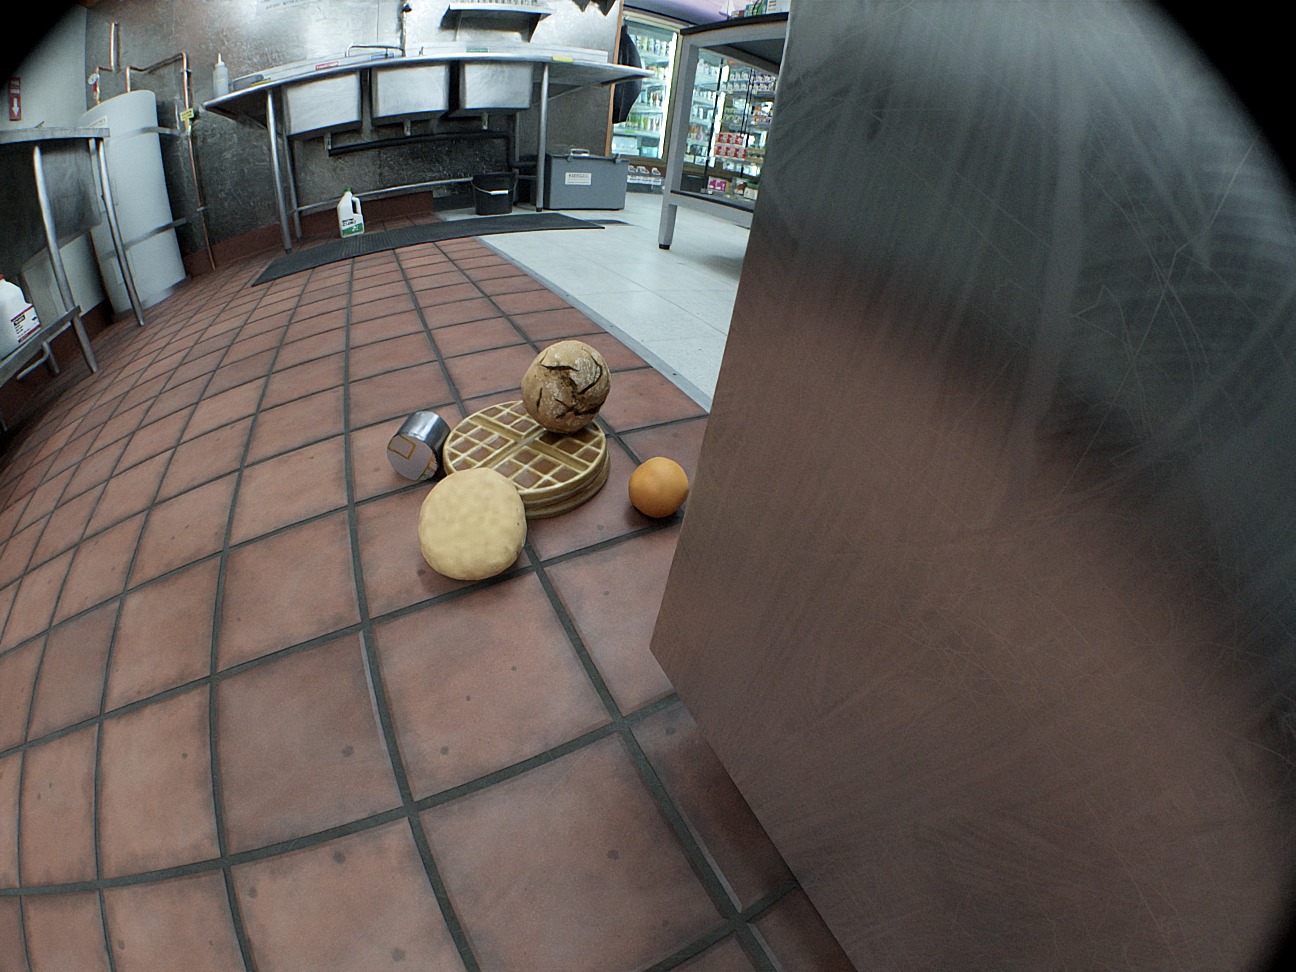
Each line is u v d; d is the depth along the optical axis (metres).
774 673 0.132
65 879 0.119
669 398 0.623
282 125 1.271
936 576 0.074
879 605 0.089
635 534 0.439
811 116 0.057
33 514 0.360
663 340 0.774
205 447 0.489
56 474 0.432
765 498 0.114
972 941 0.070
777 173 0.071
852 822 0.113
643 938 0.215
